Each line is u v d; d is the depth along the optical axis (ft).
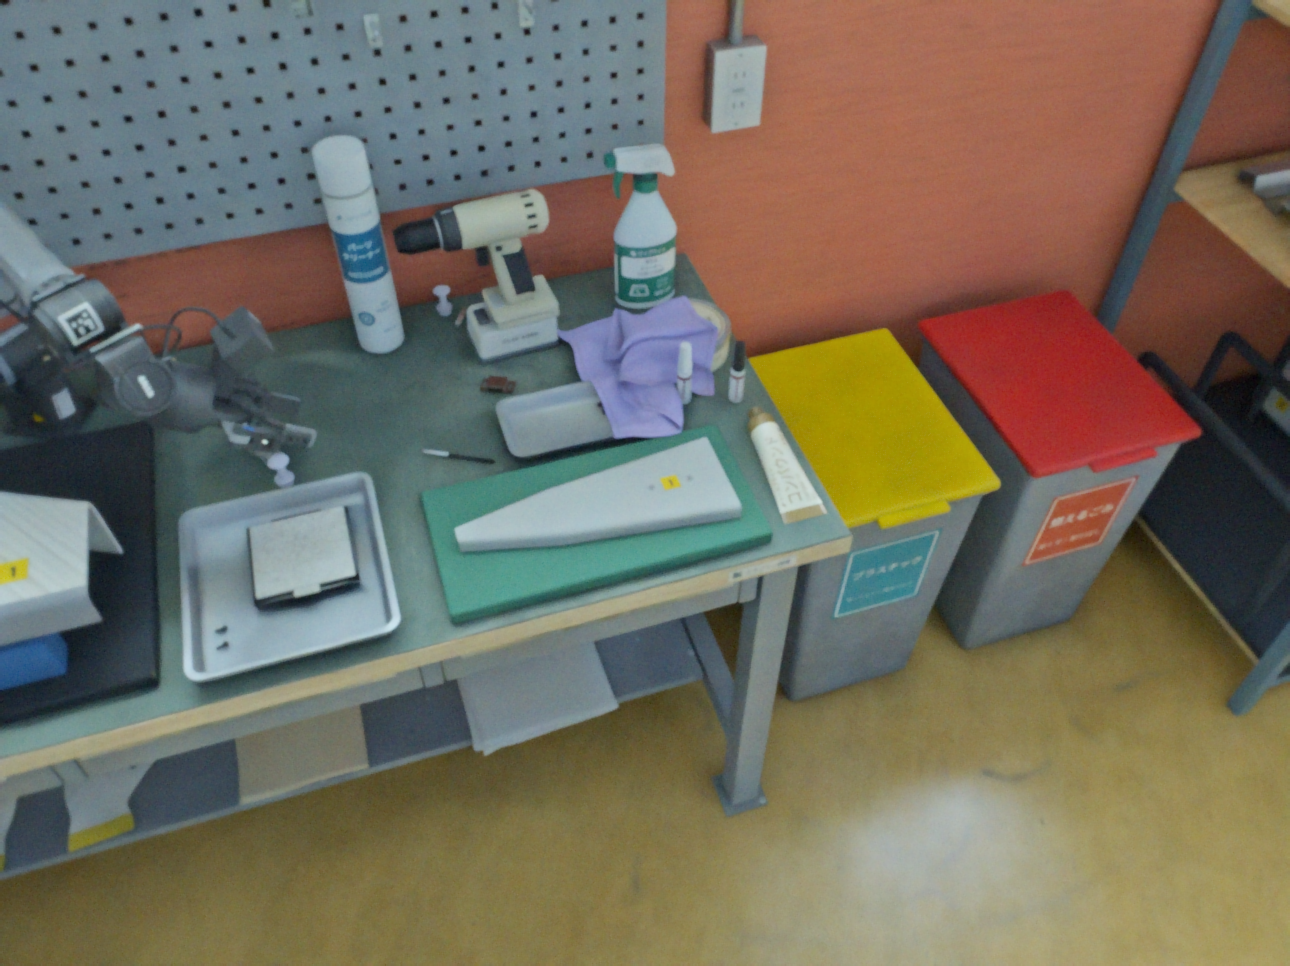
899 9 5.105
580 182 5.223
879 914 5.940
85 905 5.941
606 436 4.636
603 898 5.988
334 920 5.896
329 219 4.599
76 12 3.906
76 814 5.617
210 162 4.571
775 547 4.334
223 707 3.867
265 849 6.163
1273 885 6.066
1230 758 6.596
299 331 5.219
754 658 5.177
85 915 5.904
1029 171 6.114
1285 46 6.058
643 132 5.008
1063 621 7.241
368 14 4.231
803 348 6.260
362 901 5.967
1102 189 6.406
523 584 4.118
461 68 4.512
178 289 4.945
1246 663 7.060
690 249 5.734
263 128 4.540
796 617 6.167
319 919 5.899
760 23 4.927
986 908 5.967
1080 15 5.461
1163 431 5.819
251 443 3.852
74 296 3.522
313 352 5.115
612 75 4.876
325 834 6.226
